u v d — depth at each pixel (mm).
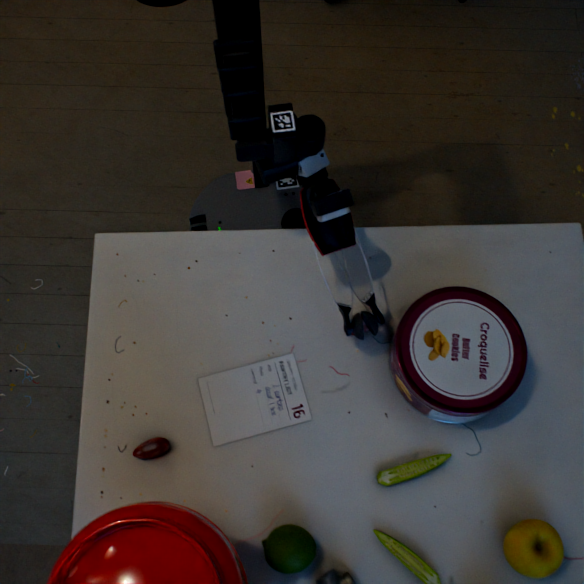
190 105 2124
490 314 1038
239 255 1154
